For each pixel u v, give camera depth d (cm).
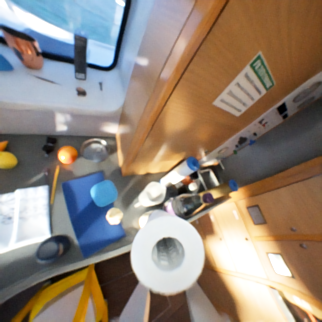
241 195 79.1
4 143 31.9
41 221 29.3
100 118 48.4
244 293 70.8
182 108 25.5
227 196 82.2
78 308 32.0
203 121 32.6
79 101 41.2
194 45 13.9
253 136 58.9
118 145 56.0
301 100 36.9
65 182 39.8
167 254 11.1
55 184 37.6
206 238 106.8
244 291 71.0
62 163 42.7
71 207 36.8
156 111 23.5
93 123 49.4
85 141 52.6
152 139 33.2
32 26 74.2
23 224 26.5
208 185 77.6
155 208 52.3
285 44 16.2
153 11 21.5
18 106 29.4
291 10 12.4
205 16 11.0
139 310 6.0
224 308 84.2
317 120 68.8
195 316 5.5
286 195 55.4
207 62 17.0
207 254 105.1
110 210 40.3
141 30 27.9
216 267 95.4
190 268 7.7
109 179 49.2
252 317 66.0
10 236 24.3
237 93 25.4
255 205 70.5
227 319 5.1
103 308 60.9
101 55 100.1
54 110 36.3
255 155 112.0
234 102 28.3
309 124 72.8
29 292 60.7
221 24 12.2
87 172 46.1
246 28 13.0
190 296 6.9
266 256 61.6
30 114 34.1
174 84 19.0
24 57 33.2
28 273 23.1
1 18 61.5
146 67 25.4
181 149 45.9
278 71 21.6
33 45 32.8
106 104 47.2
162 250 12.5
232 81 21.8
